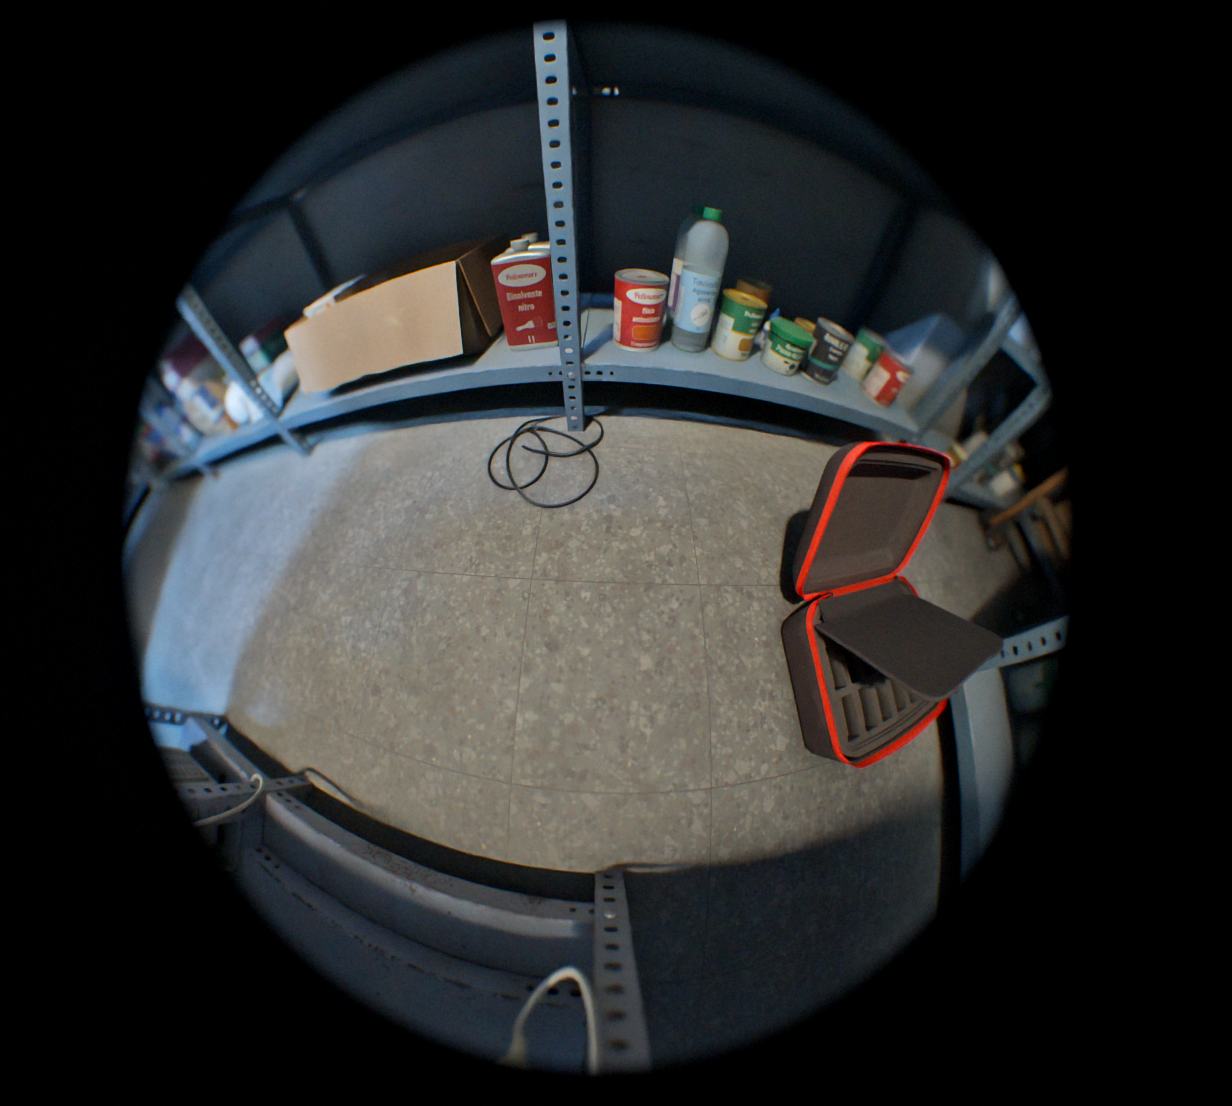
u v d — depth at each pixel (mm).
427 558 470
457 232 533
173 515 587
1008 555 455
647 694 372
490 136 332
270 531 507
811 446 617
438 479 557
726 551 474
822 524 289
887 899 165
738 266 598
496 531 495
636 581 450
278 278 452
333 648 384
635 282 382
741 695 364
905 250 343
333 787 276
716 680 377
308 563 463
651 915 226
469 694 368
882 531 356
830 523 335
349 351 411
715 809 293
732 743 334
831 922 176
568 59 97
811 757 310
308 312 369
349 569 458
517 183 444
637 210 509
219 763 175
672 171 412
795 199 394
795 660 352
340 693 349
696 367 476
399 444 621
